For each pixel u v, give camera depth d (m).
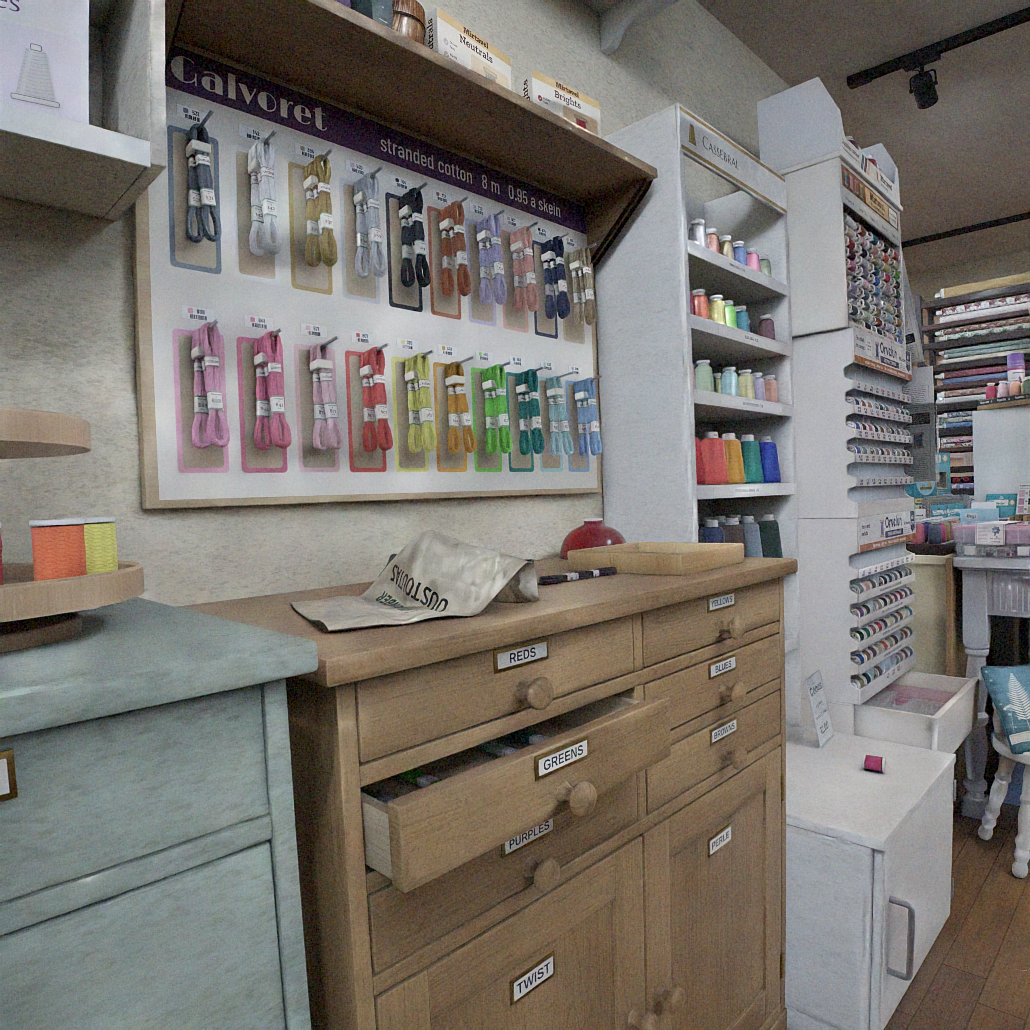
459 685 0.644
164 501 0.821
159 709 0.440
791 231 1.697
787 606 1.639
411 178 1.077
